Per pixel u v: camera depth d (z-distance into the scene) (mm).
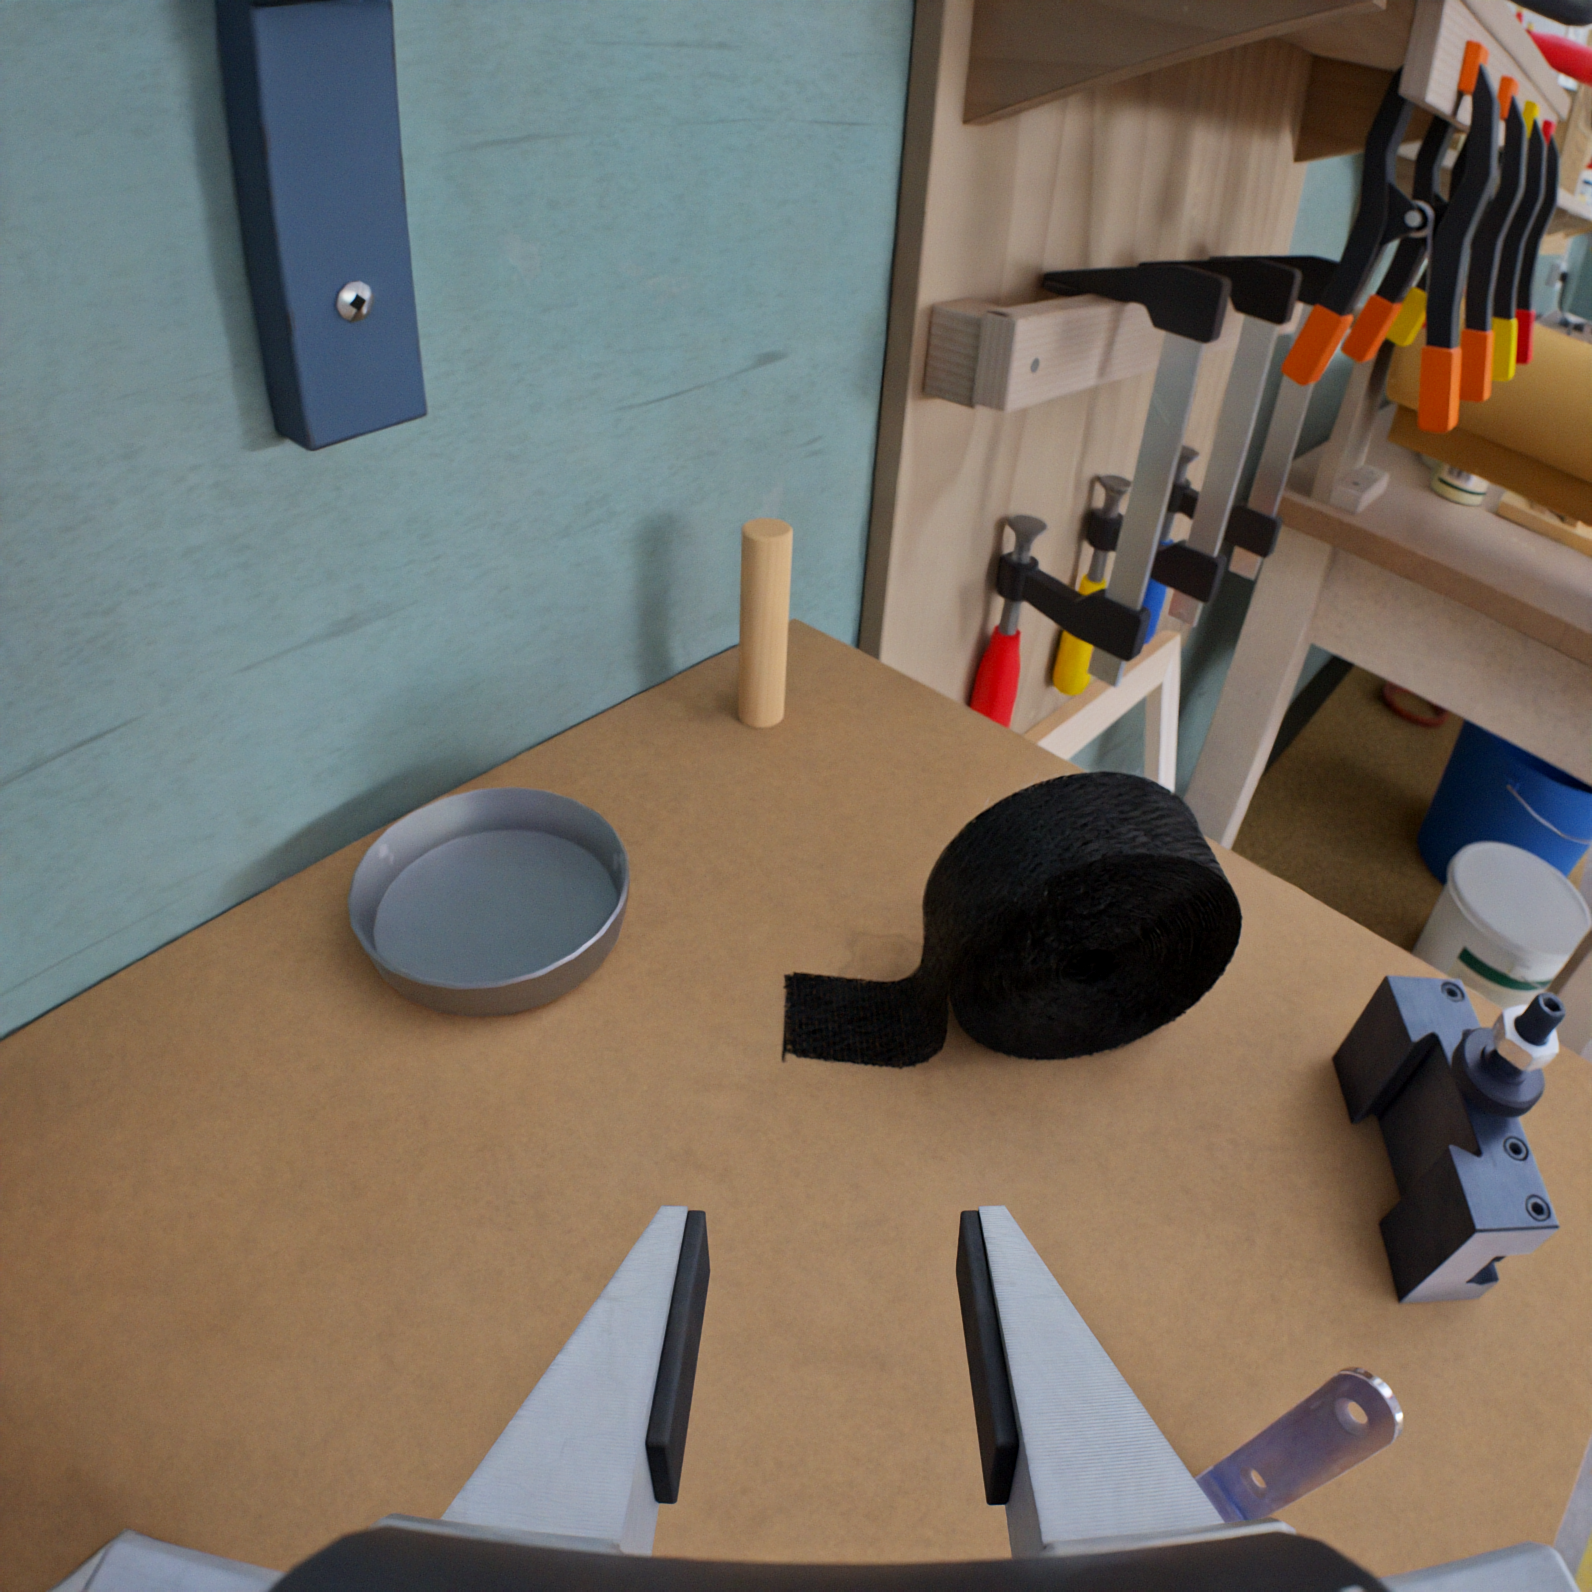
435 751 385
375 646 341
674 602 447
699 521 434
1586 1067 309
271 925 336
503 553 365
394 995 317
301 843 355
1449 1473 205
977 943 271
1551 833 1185
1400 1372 229
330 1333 229
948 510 544
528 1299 243
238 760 319
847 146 381
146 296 225
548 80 276
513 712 407
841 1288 251
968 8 361
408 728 370
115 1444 196
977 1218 105
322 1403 214
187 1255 239
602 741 427
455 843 367
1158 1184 278
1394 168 350
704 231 354
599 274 332
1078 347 462
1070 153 463
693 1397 226
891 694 465
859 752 430
